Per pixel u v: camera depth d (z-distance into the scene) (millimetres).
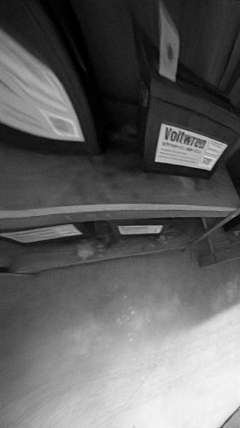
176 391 556
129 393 467
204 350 696
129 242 571
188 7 198
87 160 187
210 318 775
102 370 457
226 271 944
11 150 135
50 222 173
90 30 196
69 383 384
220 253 618
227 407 629
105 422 392
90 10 188
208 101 131
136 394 477
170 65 94
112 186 196
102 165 198
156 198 228
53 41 89
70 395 375
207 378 647
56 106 112
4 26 87
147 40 114
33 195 135
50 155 158
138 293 637
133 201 206
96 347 481
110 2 186
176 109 134
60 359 398
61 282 492
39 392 348
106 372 461
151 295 663
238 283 965
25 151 142
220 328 785
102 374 451
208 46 227
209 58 240
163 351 602
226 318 827
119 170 210
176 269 771
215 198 304
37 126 122
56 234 382
